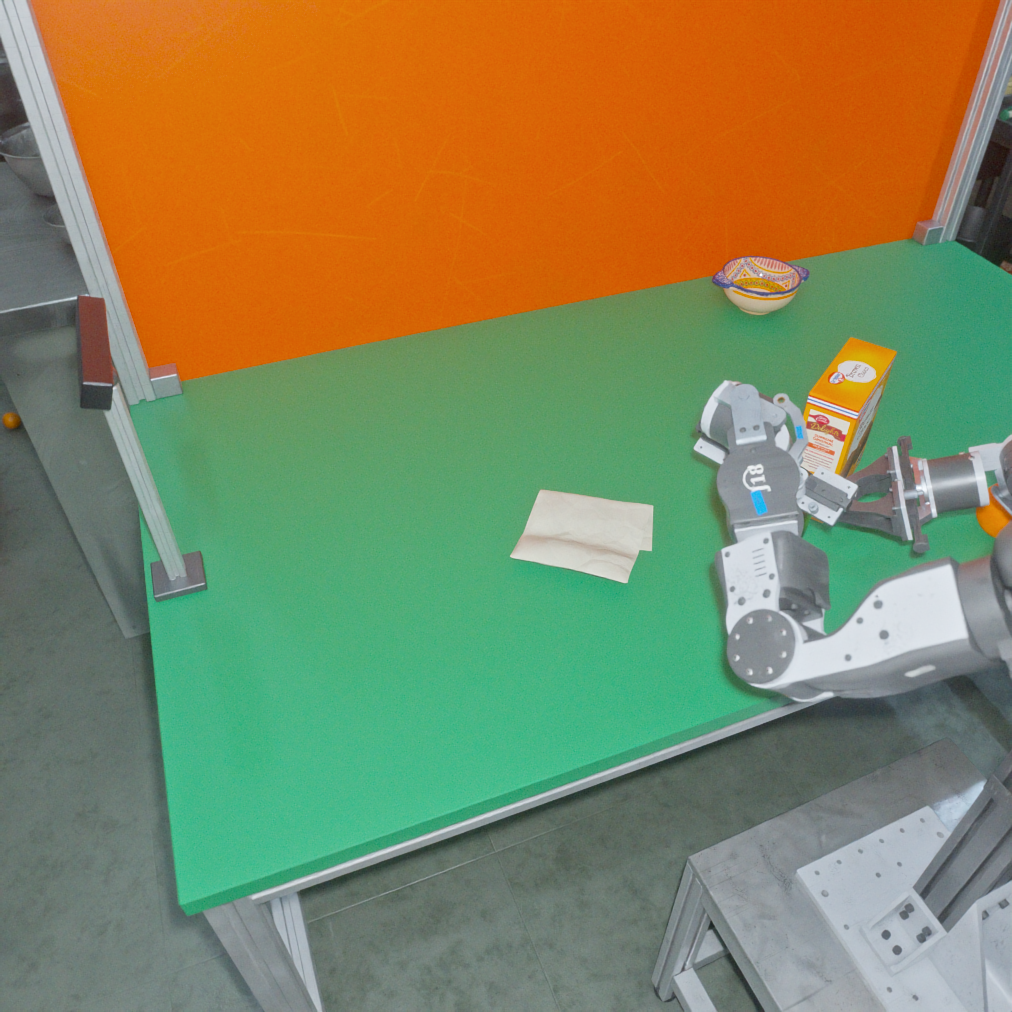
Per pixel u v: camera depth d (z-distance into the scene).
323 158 1.207
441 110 1.224
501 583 1.029
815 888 1.078
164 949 1.477
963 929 0.939
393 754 0.859
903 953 1.011
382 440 1.232
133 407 1.291
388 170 1.252
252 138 1.155
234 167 1.171
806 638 0.642
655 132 1.369
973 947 0.931
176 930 1.501
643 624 0.983
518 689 0.917
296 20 1.084
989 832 0.862
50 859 1.593
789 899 1.078
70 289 1.345
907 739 1.789
